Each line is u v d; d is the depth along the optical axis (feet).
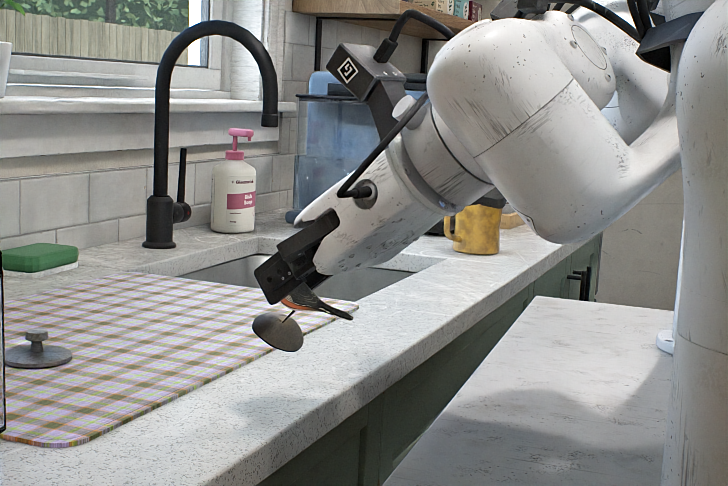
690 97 1.383
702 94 1.361
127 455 2.363
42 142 4.715
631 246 12.254
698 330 1.383
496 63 1.822
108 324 3.538
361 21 7.660
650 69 2.938
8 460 2.297
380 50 2.397
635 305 12.321
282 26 6.846
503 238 6.223
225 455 2.394
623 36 2.961
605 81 2.069
